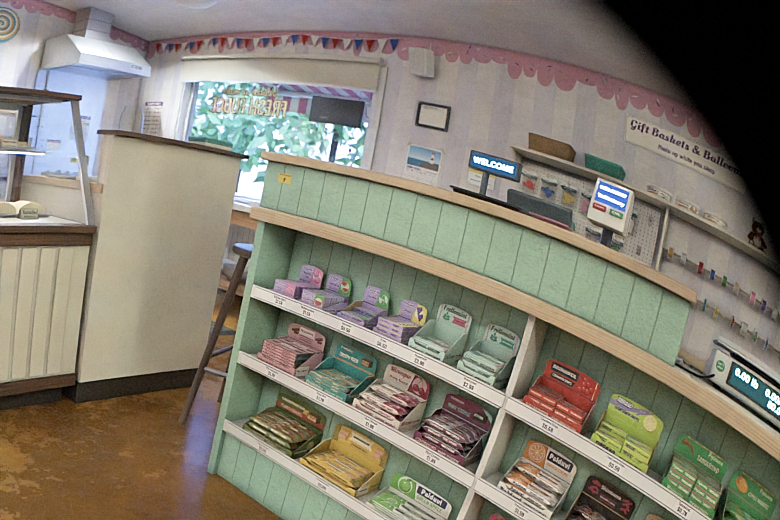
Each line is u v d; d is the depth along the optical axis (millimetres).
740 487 841
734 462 853
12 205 2056
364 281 1615
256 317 1837
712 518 877
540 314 1077
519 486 1247
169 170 2112
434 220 1238
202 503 1909
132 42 4922
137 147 1975
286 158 1495
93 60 4170
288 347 1758
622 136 2179
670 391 976
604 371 1115
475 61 2754
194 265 2437
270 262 1754
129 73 4523
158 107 5172
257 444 1888
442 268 1243
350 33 3383
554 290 1049
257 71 4133
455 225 1199
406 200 1280
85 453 2081
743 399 853
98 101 5118
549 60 2334
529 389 1296
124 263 2220
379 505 1592
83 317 2266
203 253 2433
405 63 3163
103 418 2354
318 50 3656
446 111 3081
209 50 4470
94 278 2173
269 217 1606
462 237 1194
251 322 1834
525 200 1315
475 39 2617
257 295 1750
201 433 2368
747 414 730
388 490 1673
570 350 1179
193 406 2600
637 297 888
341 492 1669
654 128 1966
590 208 928
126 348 2440
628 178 2266
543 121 2576
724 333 2040
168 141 1999
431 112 3170
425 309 1455
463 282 1210
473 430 1411
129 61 4371
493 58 2641
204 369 2307
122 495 1878
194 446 2257
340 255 1655
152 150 2019
